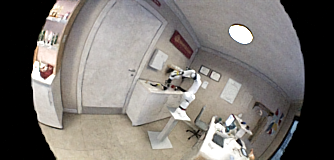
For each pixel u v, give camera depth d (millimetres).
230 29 1034
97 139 740
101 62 950
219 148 569
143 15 1040
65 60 489
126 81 1414
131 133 1281
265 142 763
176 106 2400
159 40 1513
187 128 2307
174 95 1965
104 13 634
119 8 738
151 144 1243
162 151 1187
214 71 2323
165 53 1787
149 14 1092
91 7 451
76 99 774
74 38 494
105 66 1022
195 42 2401
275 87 1019
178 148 1396
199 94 2504
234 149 568
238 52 1569
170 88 2151
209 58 2484
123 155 775
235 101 1843
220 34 1444
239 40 1095
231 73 2030
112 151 731
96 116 1107
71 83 657
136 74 1497
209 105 2267
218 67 2285
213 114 2142
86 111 964
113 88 1270
